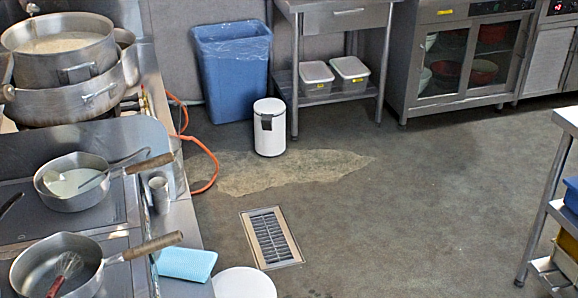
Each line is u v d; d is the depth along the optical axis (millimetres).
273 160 3016
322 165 2979
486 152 3085
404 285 2289
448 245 2482
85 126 1728
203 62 3075
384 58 3057
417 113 3175
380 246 2475
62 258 1368
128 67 2615
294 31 2815
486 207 2698
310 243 2490
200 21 3237
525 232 2553
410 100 3116
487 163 2999
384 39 3004
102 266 1350
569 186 1945
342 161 3010
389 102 3293
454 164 2990
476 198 2754
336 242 2496
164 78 3362
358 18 2855
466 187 2826
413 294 2250
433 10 2841
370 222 2606
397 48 3086
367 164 2988
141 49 3033
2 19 2735
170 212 1921
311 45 3530
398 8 3002
